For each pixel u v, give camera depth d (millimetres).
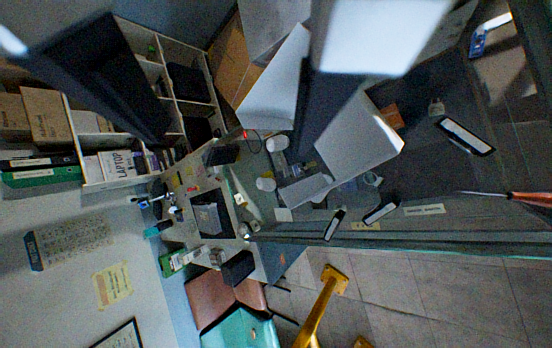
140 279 1587
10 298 1109
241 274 947
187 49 2134
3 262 1120
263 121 430
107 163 1532
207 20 1897
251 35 655
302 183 401
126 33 1738
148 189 1767
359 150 477
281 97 410
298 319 2086
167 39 1928
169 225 1474
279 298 2236
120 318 1439
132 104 52
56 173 1160
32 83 1232
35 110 1146
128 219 1623
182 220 1323
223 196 943
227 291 1955
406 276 1302
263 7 603
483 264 1039
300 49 305
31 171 1088
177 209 1348
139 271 1595
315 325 1252
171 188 1383
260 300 1720
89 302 1339
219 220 999
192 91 2079
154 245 1723
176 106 1802
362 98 283
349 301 1627
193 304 1740
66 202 1371
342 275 1599
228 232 966
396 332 1413
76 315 1281
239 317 1963
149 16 1690
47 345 1166
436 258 1173
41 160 1127
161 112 64
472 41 324
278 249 1058
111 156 1563
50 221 1293
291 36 271
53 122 1194
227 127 2296
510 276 981
